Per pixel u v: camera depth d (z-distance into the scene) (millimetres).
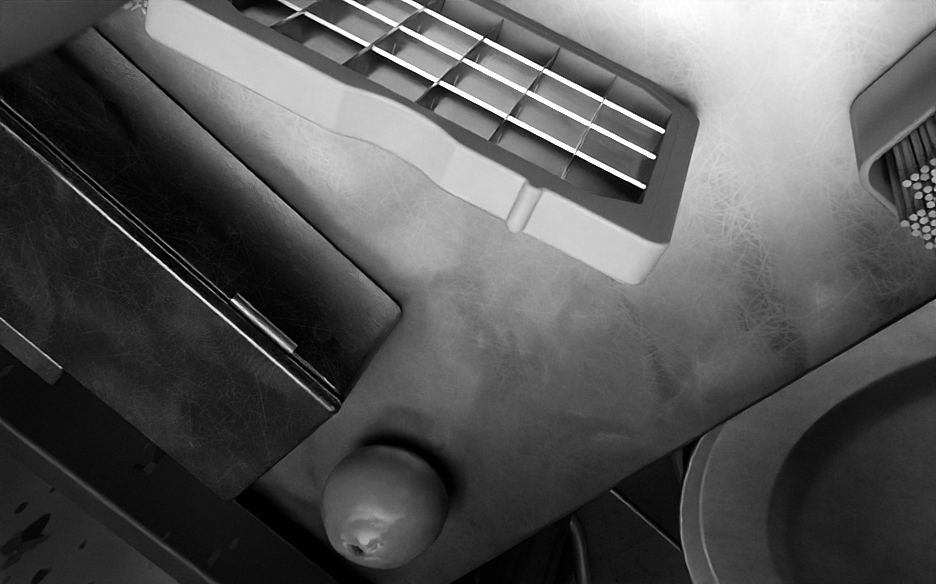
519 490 393
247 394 310
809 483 574
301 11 217
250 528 436
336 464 424
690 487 614
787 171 273
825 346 303
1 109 277
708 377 326
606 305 323
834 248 283
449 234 328
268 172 339
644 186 217
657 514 785
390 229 335
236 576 417
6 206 296
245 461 332
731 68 262
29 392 405
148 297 298
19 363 410
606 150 236
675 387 333
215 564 414
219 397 315
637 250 195
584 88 269
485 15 266
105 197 286
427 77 219
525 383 356
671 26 260
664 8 258
